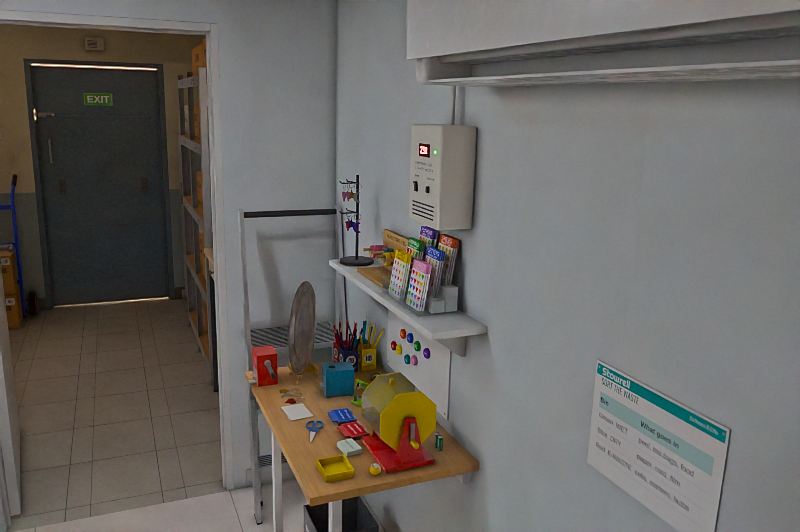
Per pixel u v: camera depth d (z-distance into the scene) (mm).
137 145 5704
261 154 2818
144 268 5945
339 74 2833
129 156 5698
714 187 1105
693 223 1151
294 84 2809
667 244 1209
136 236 5860
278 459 2547
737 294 1078
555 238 1518
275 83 2778
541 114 1535
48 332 5106
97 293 5833
